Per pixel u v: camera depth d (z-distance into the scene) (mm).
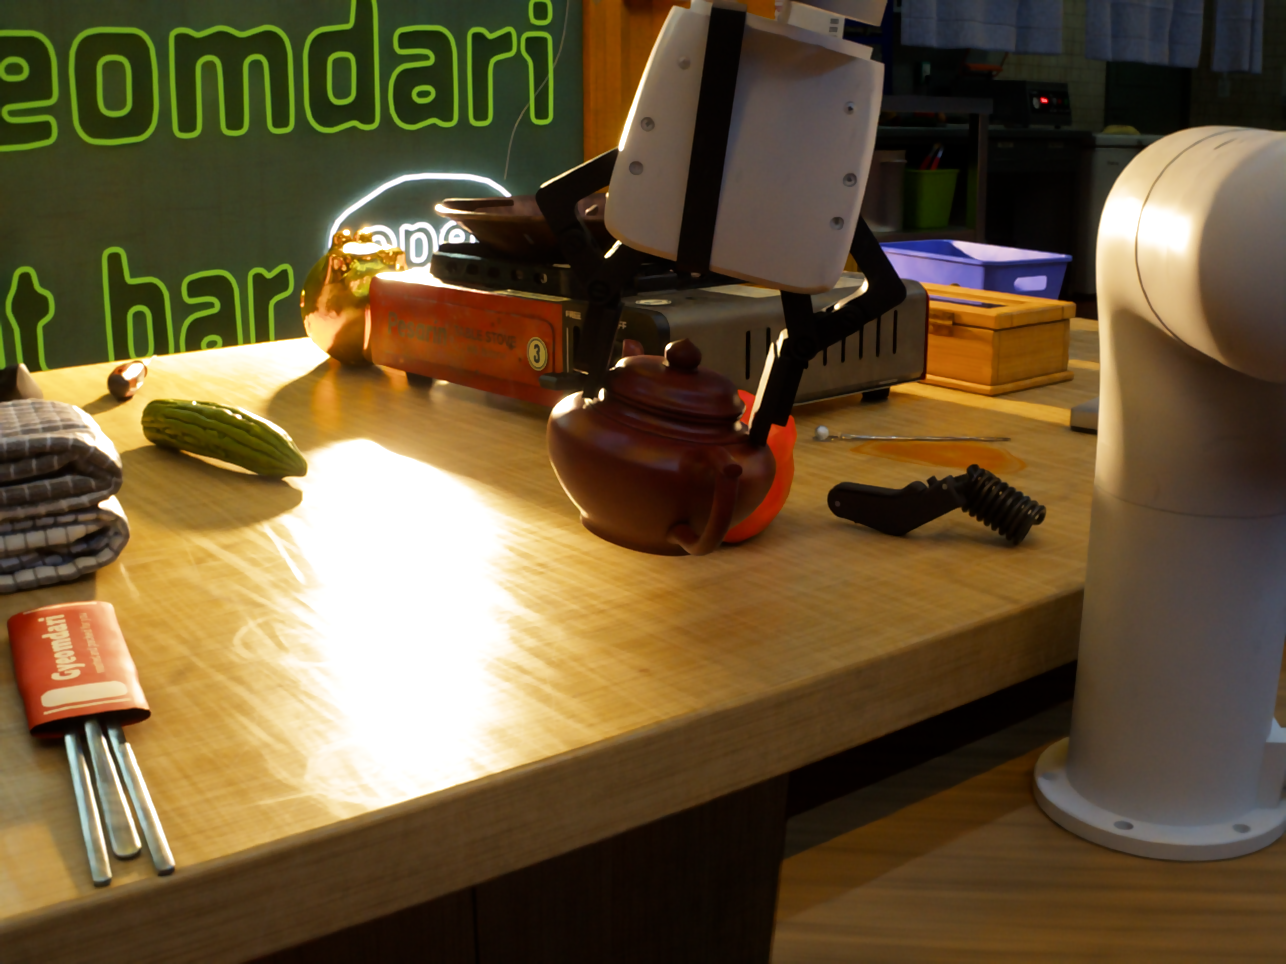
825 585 694
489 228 1084
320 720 544
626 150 566
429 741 527
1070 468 910
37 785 486
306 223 2114
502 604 671
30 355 1907
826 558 735
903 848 631
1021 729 749
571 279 1041
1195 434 582
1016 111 6870
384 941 862
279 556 742
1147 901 579
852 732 608
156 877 430
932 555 738
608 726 540
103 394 1165
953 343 1154
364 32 2100
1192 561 589
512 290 1072
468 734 533
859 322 592
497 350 1067
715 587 692
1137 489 599
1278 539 589
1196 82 8633
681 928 1018
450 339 1111
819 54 543
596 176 584
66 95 1857
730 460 554
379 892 479
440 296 1114
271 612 660
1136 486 599
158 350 2018
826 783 694
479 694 569
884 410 1081
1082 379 1205
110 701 527
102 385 1204
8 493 673
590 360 608
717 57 537
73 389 1189
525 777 506
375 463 931
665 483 582
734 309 975
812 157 557
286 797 482
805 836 643
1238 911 567
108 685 540
